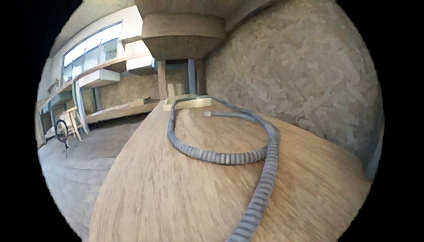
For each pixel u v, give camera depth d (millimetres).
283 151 140
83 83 661
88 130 915
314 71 164
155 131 236
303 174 87
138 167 117
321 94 162
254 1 190
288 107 277
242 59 445
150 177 104
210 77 888
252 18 288
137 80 1524
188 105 473
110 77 1021
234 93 577
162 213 63
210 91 942
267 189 69
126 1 585
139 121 1316
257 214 50
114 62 803
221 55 629
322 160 94
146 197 76
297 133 190
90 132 917
